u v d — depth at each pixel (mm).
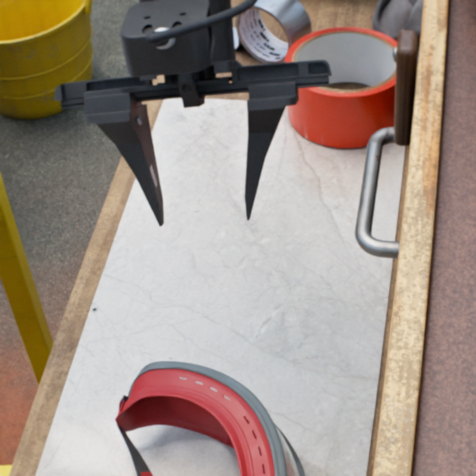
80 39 2292
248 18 1056
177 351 838
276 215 924
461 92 549
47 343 1313
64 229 2153
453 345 446
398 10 1055
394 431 407
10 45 2182
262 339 840
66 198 2211
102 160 2276
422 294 449
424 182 491
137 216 935
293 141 983
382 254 616
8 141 2345
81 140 2324
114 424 799
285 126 997
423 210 480
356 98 927
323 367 819
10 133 2362
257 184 674
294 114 977
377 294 860
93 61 2509
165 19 573
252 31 1066
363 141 963
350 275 875
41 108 2357
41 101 2340
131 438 790
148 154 682
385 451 402
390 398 417
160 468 772
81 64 2344
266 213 926
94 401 814
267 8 1009
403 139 604
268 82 659
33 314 1262
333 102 933
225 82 650
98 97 651
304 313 853
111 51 2529
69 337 857
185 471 769
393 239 897
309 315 852
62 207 2195
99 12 2643
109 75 2468
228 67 636
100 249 916
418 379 422
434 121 517
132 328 856
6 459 1814
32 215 2187
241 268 888
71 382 827
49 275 2077
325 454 770
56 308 2022
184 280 884
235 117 1010
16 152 2319
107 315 867
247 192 675
